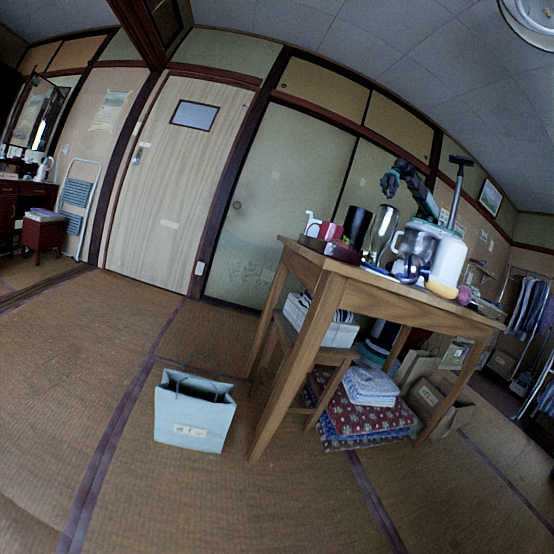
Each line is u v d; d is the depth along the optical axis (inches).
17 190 33.55
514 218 89.15
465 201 79.75
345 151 69.69
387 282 18.34
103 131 53.05
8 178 29.19
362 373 36.72
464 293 25.25
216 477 19.50
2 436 7.14
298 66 59.86
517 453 23.18
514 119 37.71
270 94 59.63
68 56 38.42
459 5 14.93
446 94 49.82
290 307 32.89
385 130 68.37
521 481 14.39
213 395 24.99
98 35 39.24
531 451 21.95
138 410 24.60
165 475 17.00
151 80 51.34
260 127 64.04
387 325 68.86
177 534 10.26
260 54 55.37
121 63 45.98
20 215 46.18
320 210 73.02
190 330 52.14
